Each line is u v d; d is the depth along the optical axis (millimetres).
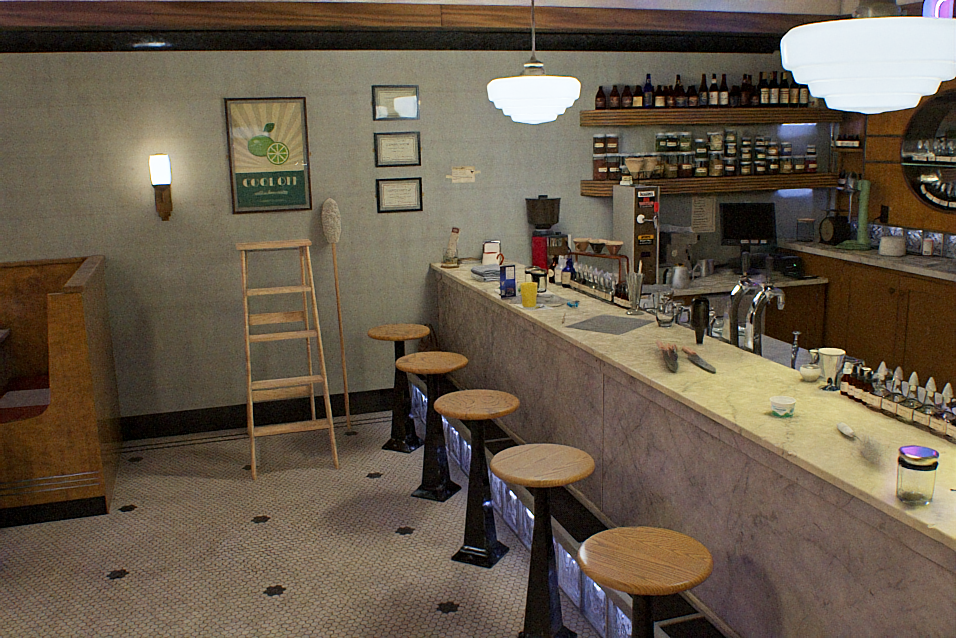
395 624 3284
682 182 5871
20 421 4082
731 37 5882
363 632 3235
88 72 4879
